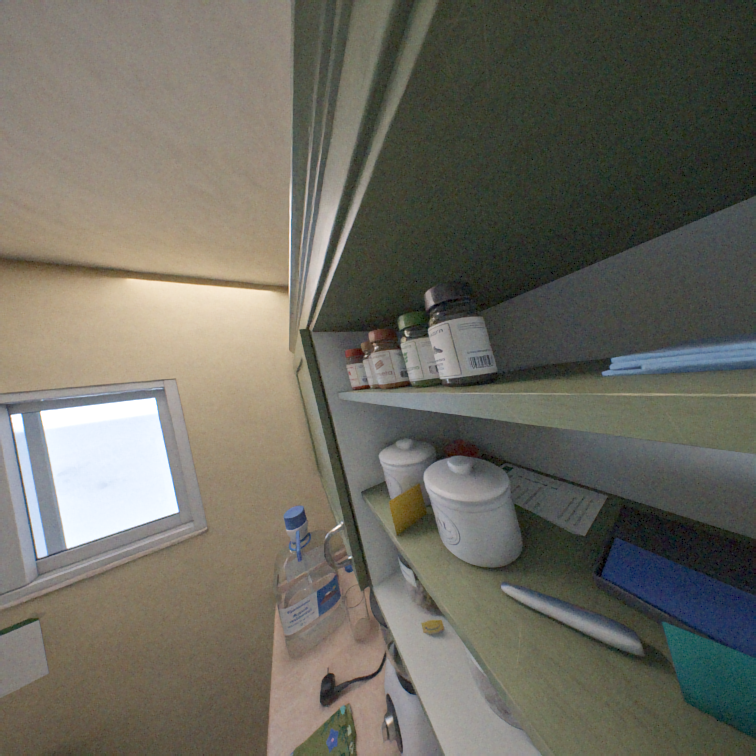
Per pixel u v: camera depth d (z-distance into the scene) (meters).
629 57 0.075
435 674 0.246
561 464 0.328
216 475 0.732
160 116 0.342
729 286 0.180
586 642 0.140
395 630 0.294
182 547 0.665
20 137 0.344
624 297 0.235
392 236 0.152
